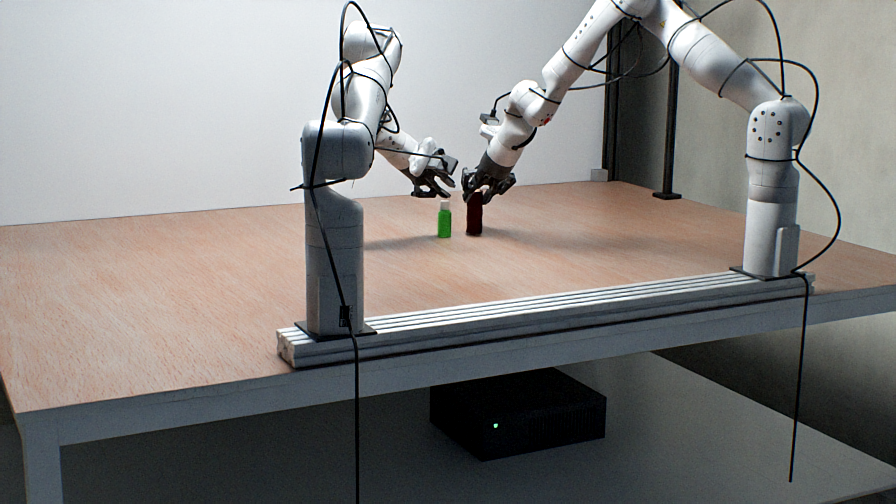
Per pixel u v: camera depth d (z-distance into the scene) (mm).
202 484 2467
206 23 2856
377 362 1796
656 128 3885
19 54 2674
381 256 2479
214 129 2922
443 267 2388
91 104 2771
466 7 3172
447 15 3151
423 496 2422
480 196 2687
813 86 3213
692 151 3723
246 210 2963
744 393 3600
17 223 2752
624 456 2641
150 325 1961
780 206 2131
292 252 2506
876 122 3021
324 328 1760
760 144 2124
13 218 2746
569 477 2525
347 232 1736
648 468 2577
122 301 2106
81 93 2755
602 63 3415
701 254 2533
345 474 2526
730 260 2480
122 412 1636
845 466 2600
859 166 3087
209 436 2729
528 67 3303
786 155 2100
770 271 2160
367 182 3149
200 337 1898
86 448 2650
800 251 2573
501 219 2887
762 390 3522
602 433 2741
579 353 1986
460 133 3248
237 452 2638
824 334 3263
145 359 1784
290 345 1756
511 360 1924
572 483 2494
